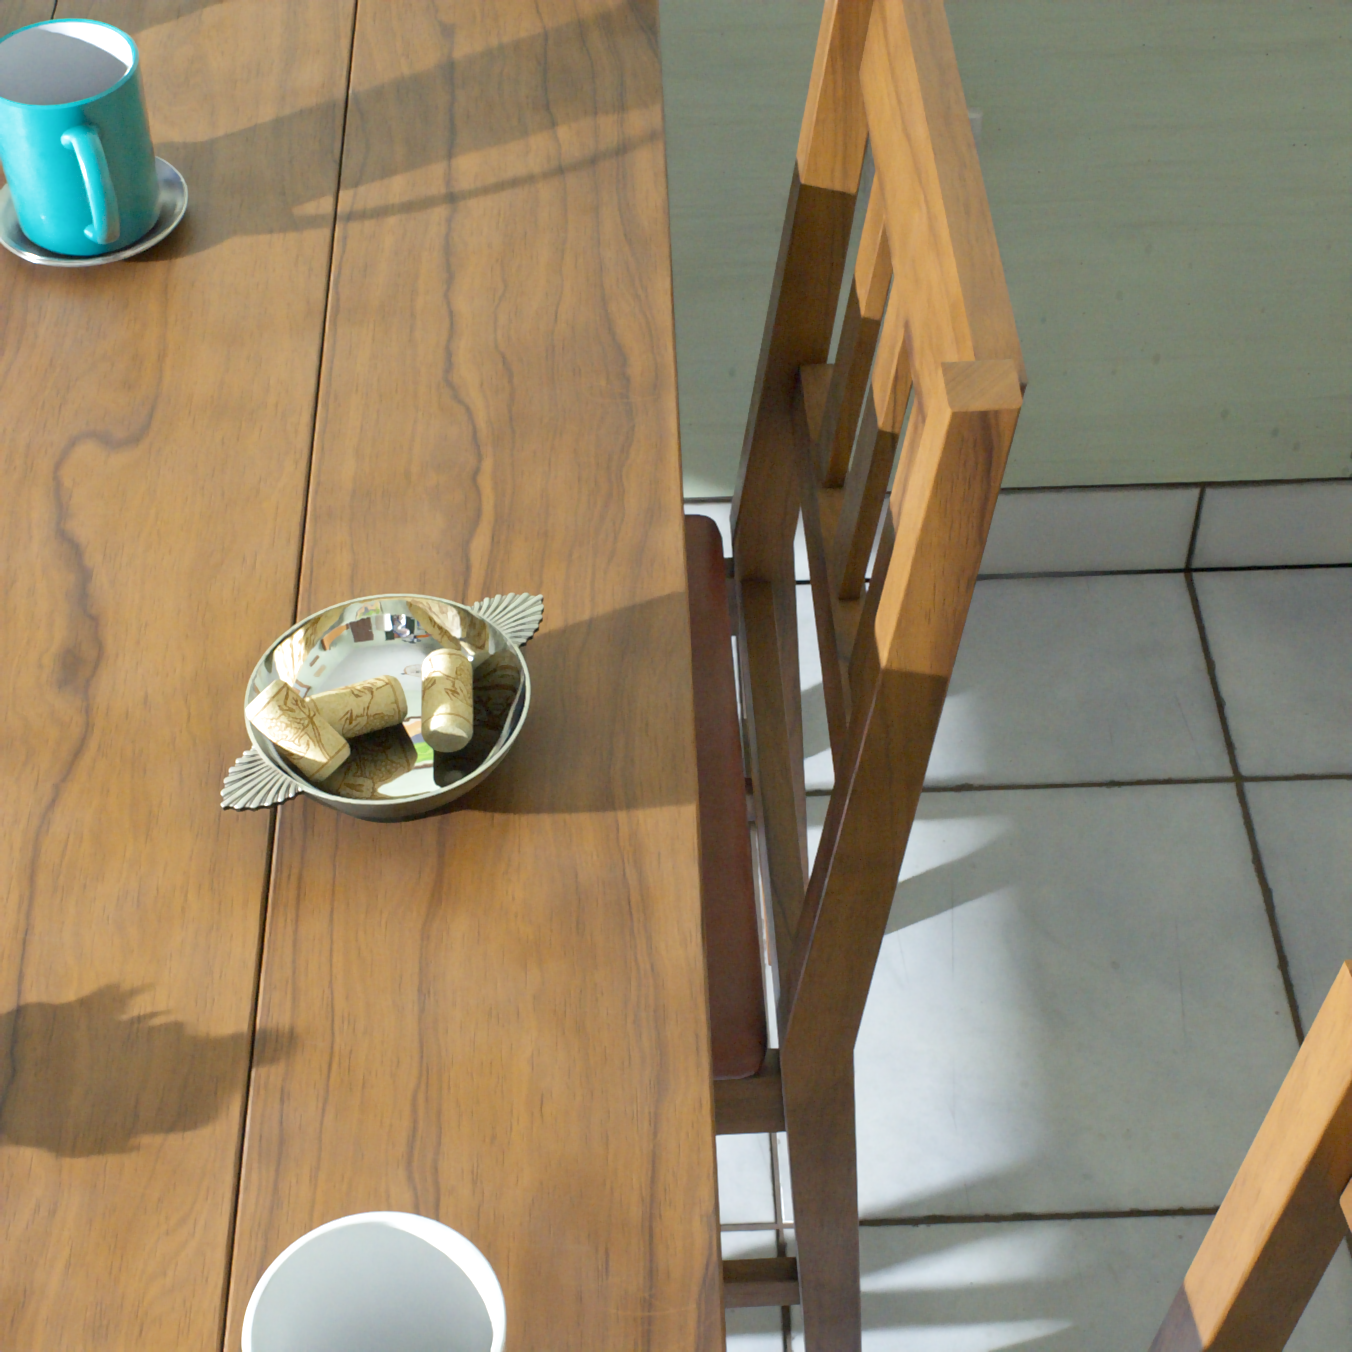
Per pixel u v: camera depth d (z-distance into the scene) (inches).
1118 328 79.19
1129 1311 67.85
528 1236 36.22
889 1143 71.58
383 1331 32.46
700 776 57.12
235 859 41.08
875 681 44.29
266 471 47.53
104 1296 35.65
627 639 44.37
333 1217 36.48
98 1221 36.49
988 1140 71.60
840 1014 51.41
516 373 49.39
